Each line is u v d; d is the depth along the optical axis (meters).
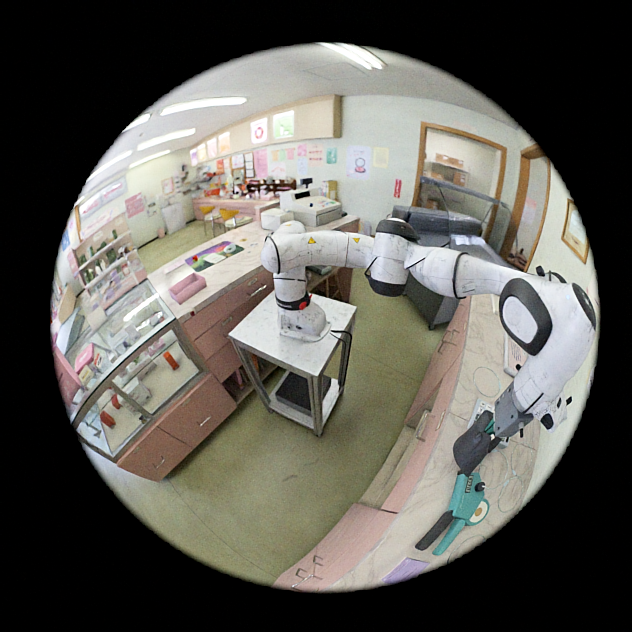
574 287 0.105
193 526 0.620
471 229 1.852
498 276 0.320
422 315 2.100
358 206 2.817
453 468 0.352
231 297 0.916
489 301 0.841
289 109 2.048
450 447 0.396
